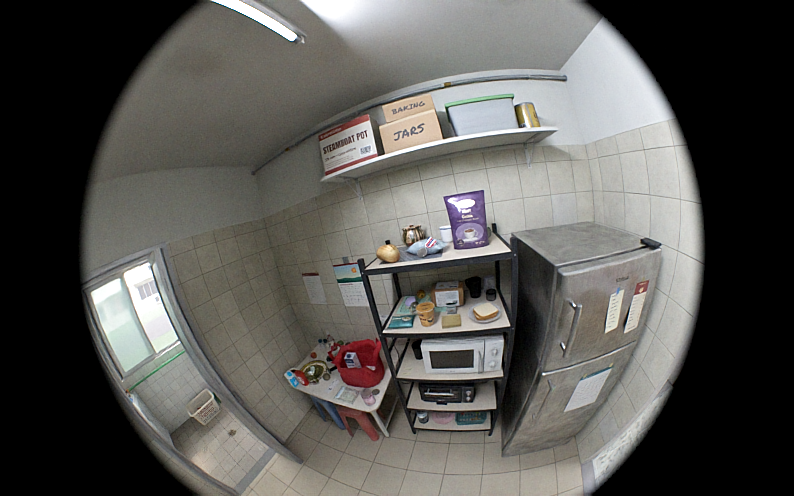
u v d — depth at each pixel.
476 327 0.821
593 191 0.751
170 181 0.723
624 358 0.349
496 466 0.705
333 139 0.944
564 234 0.701
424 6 0.332
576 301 0.416
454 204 0.827
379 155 0.936
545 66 0.591
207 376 0.713
